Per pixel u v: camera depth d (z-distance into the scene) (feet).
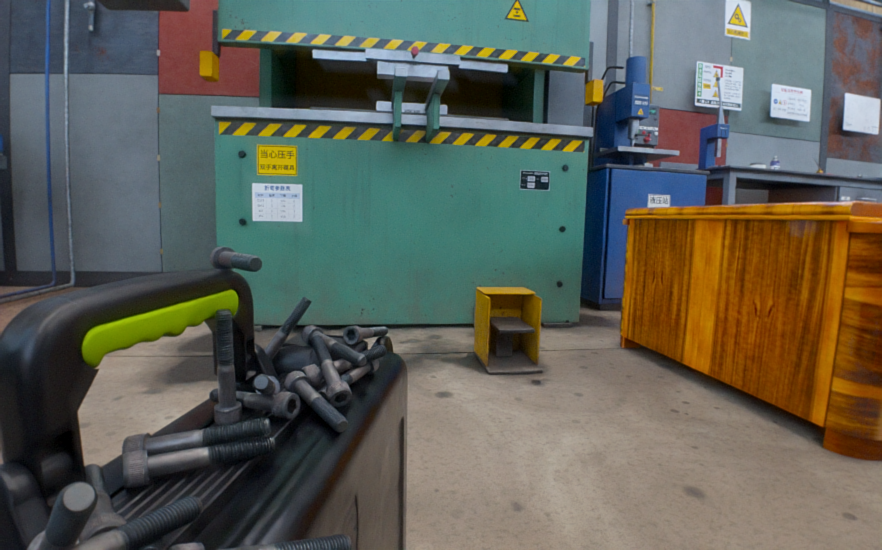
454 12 6.001
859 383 2.786
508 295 5.152
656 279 4.900
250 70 9.003
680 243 4.515
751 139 11.027
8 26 8.092
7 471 0.464
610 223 7.745
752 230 3.626
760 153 11.115
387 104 5.972
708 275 4.127
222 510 0.606
